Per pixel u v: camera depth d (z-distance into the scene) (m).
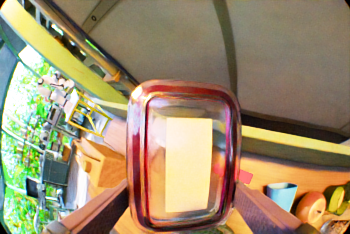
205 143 0.094
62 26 0.273
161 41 0.341
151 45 0.372
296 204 0.112
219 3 0.167
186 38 0.302
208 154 0.093
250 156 0.226
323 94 0.178
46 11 0.145
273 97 0.361
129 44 0.406
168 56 0.401
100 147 0.340
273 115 0.454
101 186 0.234
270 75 0.287
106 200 0.061
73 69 0.378
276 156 0.176
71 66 0.365
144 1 0.207
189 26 0.259
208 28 0.248
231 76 0.382
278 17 0.123
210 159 0.092
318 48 0.099
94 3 0.211
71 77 0.382
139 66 0.544
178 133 0.092
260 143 0.142
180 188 0.085
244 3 0.141
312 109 0.265
